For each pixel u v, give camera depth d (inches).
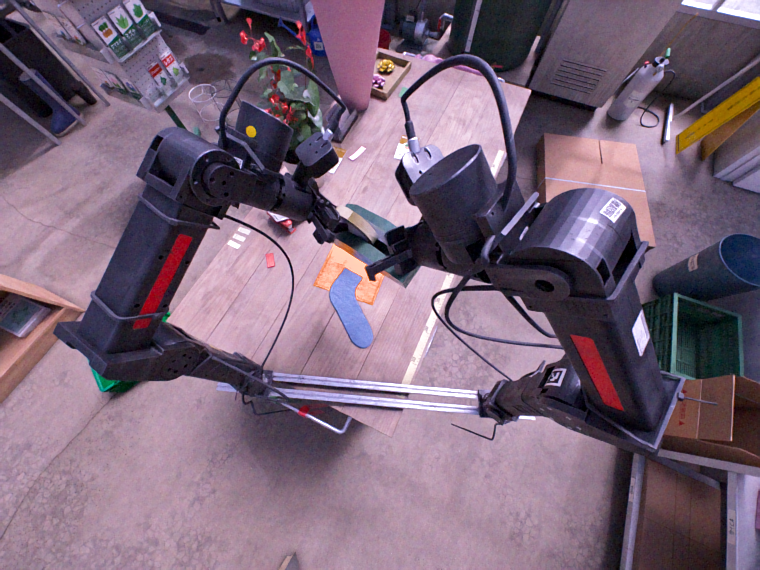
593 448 52.82
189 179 10.18
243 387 22.96
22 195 75.06
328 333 30.54
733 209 72.50
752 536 32.79
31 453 52.89
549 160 73.39
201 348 15.93
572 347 9.13
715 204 73.09
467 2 69.56
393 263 12.39
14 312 57.70
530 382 16.90
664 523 43.93
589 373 9.76
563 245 6.29
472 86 45.19
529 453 52.56
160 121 85.09
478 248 8.81
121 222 71.79
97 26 47.02
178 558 47.14
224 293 32.29
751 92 66.05
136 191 75.41
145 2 109.00
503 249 7.99
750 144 69.60
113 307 10.92
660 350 54.39
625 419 10.56
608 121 84.30
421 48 91.60
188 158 10.04
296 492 50.47
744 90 67.85
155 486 50.89
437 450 52.81
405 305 31.67
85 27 46.86
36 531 48.55
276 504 49.83
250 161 12.27
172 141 10.28
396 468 51.77
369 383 27.85
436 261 10.93
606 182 70.67
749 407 44.84
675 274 59.50
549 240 6.52
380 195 37.31
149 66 55.84
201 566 46.75
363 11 30.44
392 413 27.59
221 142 12.23
